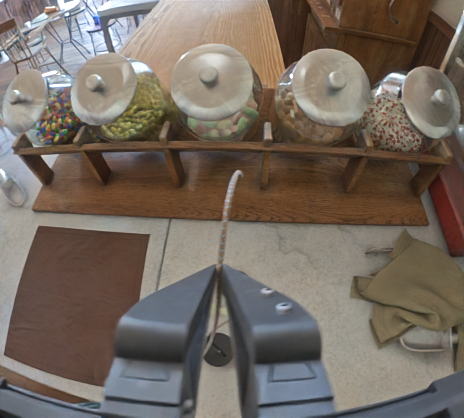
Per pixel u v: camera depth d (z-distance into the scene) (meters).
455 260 0.421
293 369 0.062
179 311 0.076
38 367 0.331
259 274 0.427
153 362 0.062
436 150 0.413
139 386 0.055
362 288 0.399
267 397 0.055
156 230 0.474
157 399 0.052
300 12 1.710
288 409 0.052
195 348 0.098
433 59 1.008
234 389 0.332
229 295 0.113
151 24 1.044
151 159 0.553
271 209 0.480
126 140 0.432
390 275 0.398
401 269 0.405
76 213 0.492
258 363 0.064
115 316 0.388
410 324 0.347
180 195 0.500
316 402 0.053
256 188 0.505
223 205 0.486
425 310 0.339
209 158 0.549
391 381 0.322
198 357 0.094
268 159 0.429
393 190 0.499
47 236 0.467
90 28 2.286
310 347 0.065
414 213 0.468
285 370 0.062
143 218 0.488
